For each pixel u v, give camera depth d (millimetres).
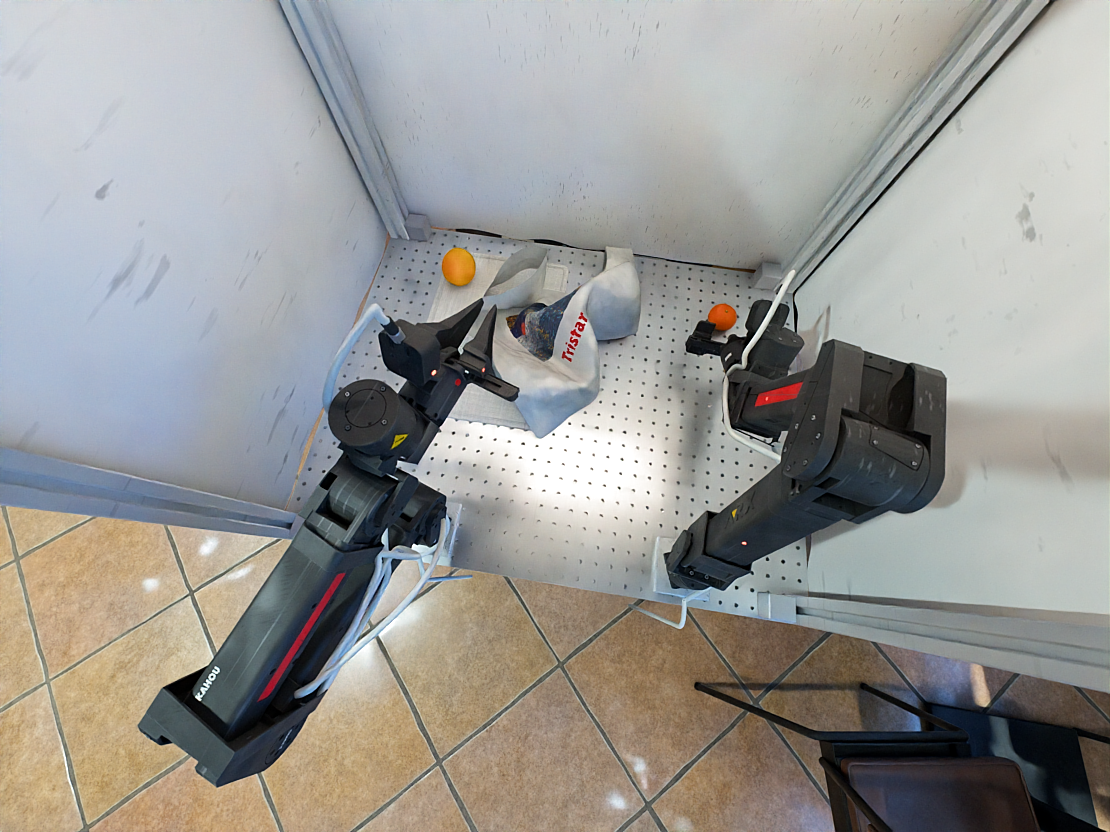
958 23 452
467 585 1367
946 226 481
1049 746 1223
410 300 790
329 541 371
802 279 774
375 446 340
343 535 368
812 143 591
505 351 685
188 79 411
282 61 516
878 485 282
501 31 523
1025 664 300
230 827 1139
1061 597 319
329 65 551
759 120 573
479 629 1322
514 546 637
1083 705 1283
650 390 735
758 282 801
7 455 287
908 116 509
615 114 594
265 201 528
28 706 1226
